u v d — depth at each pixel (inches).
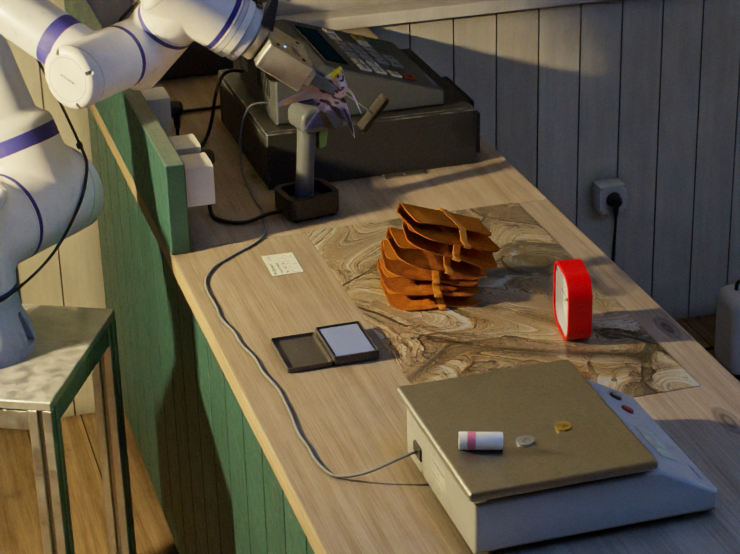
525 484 90.34
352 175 138.73
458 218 119.28
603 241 192.14
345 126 137.03
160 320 144.62
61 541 122.20
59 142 126.46
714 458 100.49
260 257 126.23
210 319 117.61
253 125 139.32
